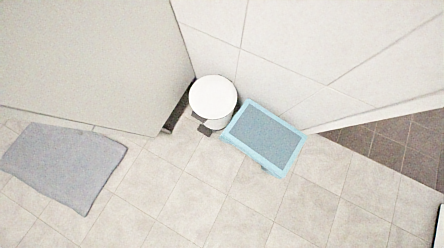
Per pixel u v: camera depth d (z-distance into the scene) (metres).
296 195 0.655
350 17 0.207
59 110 0.236
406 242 0.613
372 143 0.716
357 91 0.317
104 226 0.621
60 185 0.652
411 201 0.652
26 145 0.696
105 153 0.689
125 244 0.606
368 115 0.353
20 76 0.181
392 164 0.691
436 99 0.242
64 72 0.219
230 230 0.620
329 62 0.287
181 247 0.604
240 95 0.634
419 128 0.735
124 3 0.250
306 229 0.623
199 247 0.605
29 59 0.181
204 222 0.627
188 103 0.762
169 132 0.691
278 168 0.487
